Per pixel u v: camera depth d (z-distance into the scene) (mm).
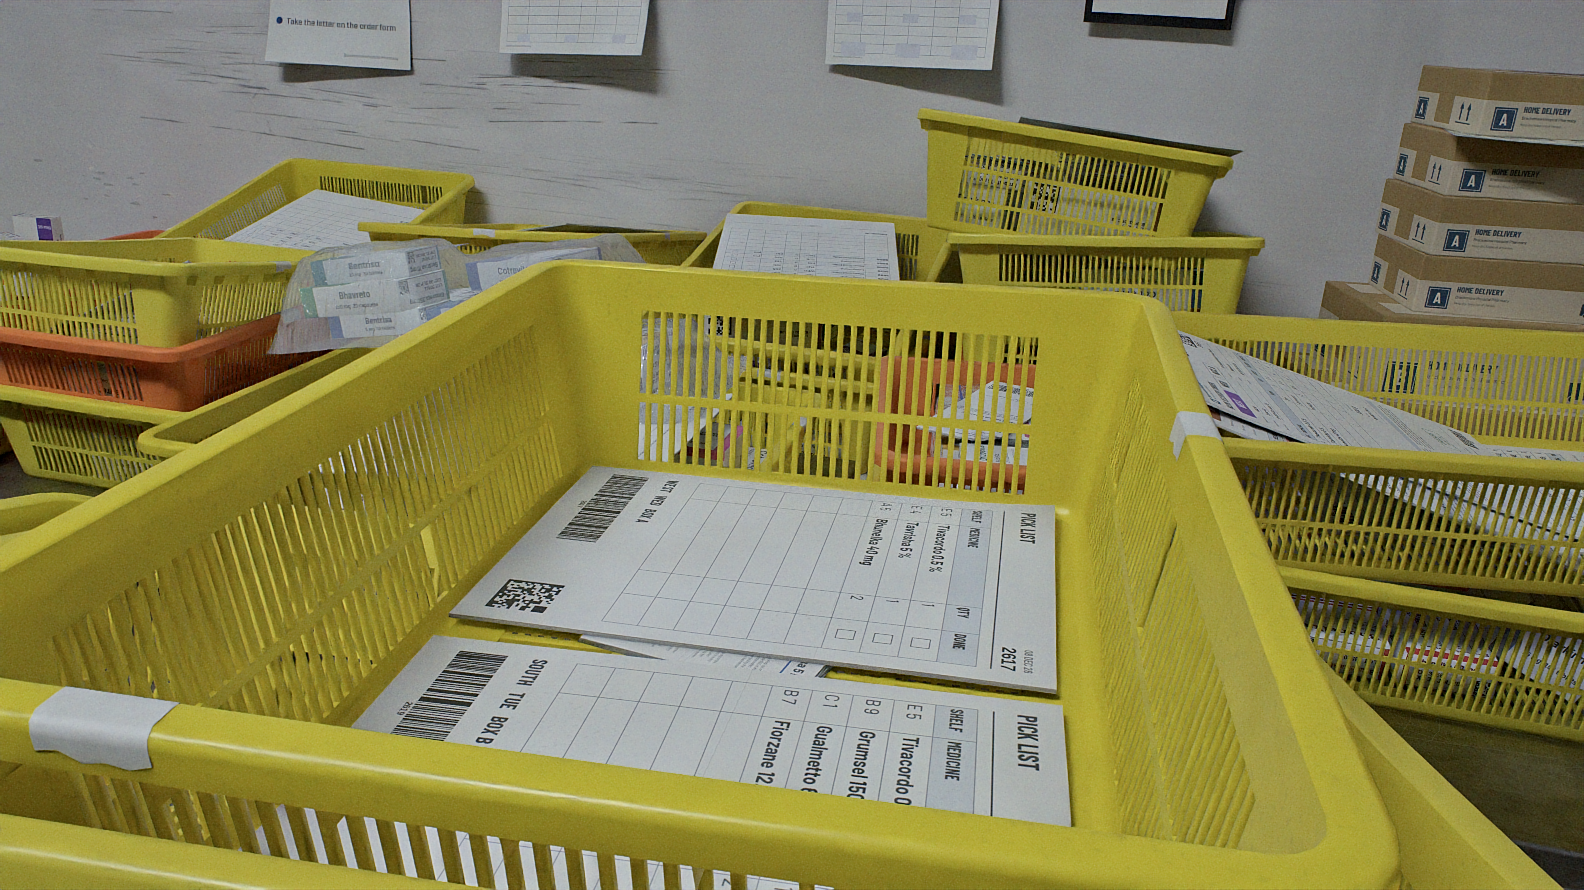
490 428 483
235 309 1043
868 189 1583
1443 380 1271
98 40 1810
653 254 1488
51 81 1853
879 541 497
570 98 1649
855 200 1592
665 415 927
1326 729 213
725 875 307
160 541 304
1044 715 380
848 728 370
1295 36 1402
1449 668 800
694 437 563
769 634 423
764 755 356
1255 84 1428
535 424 525
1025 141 1152
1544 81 1182
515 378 509
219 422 983
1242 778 235
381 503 403
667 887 208
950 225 1196
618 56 1614
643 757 353
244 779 201
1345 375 1049
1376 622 885
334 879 200
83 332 994
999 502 542
